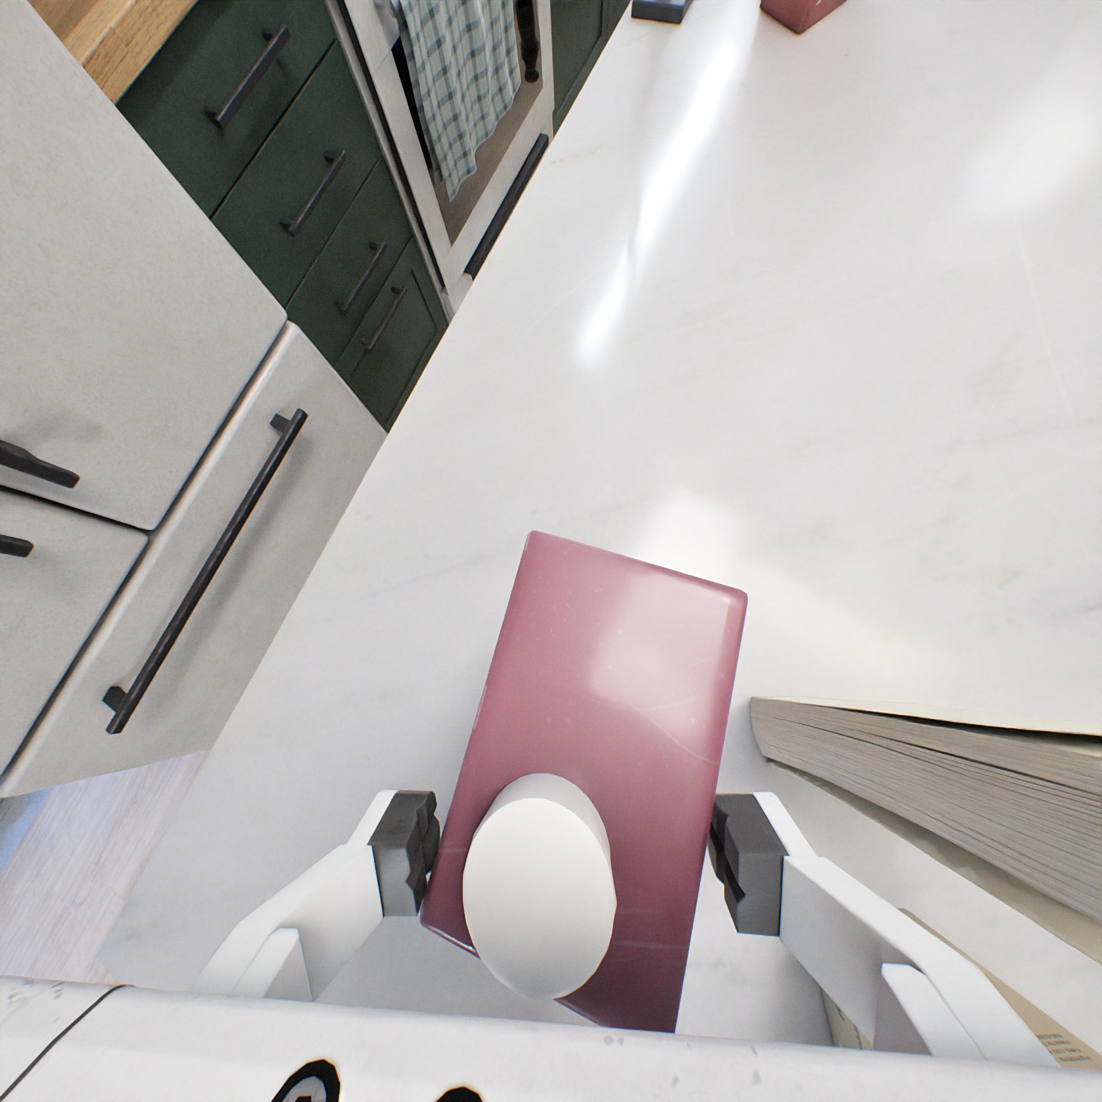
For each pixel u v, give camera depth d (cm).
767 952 22.4
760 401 29.9
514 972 6.8
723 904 23.2
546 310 34.8
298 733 29.4
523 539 30.2
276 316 65.5
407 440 33.9
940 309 29.5
